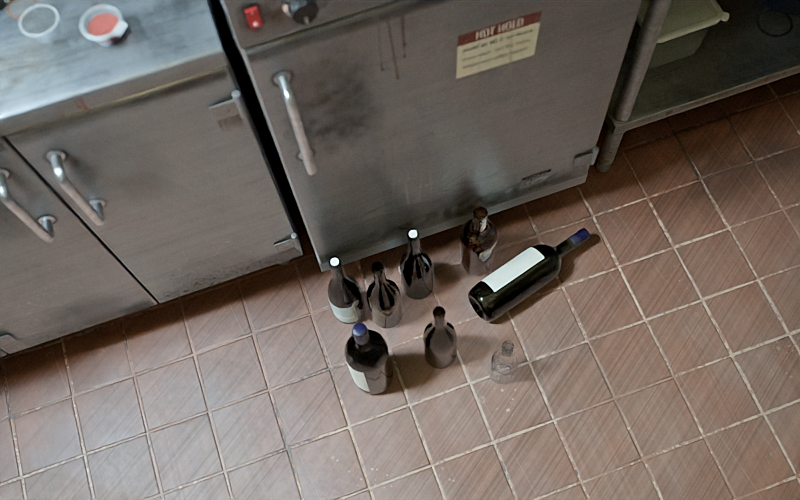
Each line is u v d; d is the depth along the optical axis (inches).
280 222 67.66
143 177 55.60
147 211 59.42
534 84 58.95
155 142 52.73
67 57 47.40
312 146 56.29
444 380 75.91
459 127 60.67
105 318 72.18
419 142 60.62
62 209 55.78
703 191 82.18
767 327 76.58
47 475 74.09
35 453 74.90
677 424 73.48
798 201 81.32
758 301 77.56
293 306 79.34
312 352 77.45
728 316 77.14
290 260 81.21
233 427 75.06
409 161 62.59
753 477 71.47
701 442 72.77
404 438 74.00
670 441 72.95
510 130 63.69
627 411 74.11
